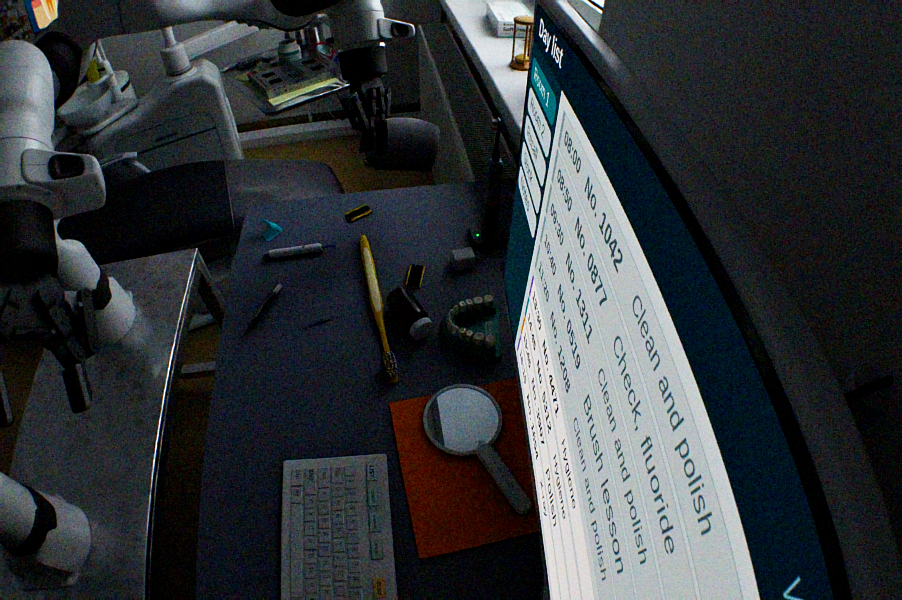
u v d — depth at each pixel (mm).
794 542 81
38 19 1139
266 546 553
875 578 57
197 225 1437
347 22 628
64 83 473
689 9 477
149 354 879
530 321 376
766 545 90
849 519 67
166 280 1014
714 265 120
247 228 955
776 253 422
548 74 278
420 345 767
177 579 1111
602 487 211
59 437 740
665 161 145
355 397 704
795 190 382
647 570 156
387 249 911
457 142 1313
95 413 783
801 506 80
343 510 581
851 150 303
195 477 1324
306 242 924
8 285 262
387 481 611
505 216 978
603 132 196
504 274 503
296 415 682
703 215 125
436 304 823
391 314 808
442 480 616
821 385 85
